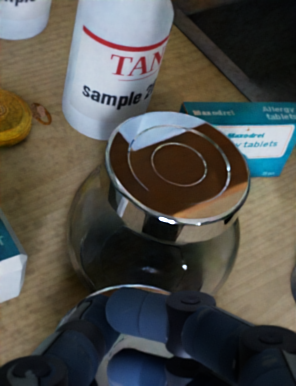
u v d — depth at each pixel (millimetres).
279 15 694
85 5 410
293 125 453
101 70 427
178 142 358
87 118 461
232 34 667
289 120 451
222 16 634
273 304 420
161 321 215
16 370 191
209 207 333
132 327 220
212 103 445
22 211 423
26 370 192
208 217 328
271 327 197
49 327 376
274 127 448
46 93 495
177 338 213
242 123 438
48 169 449
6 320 374
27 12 505
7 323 372
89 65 429
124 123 357
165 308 216
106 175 337
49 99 492
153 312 216
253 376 176
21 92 490
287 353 183
